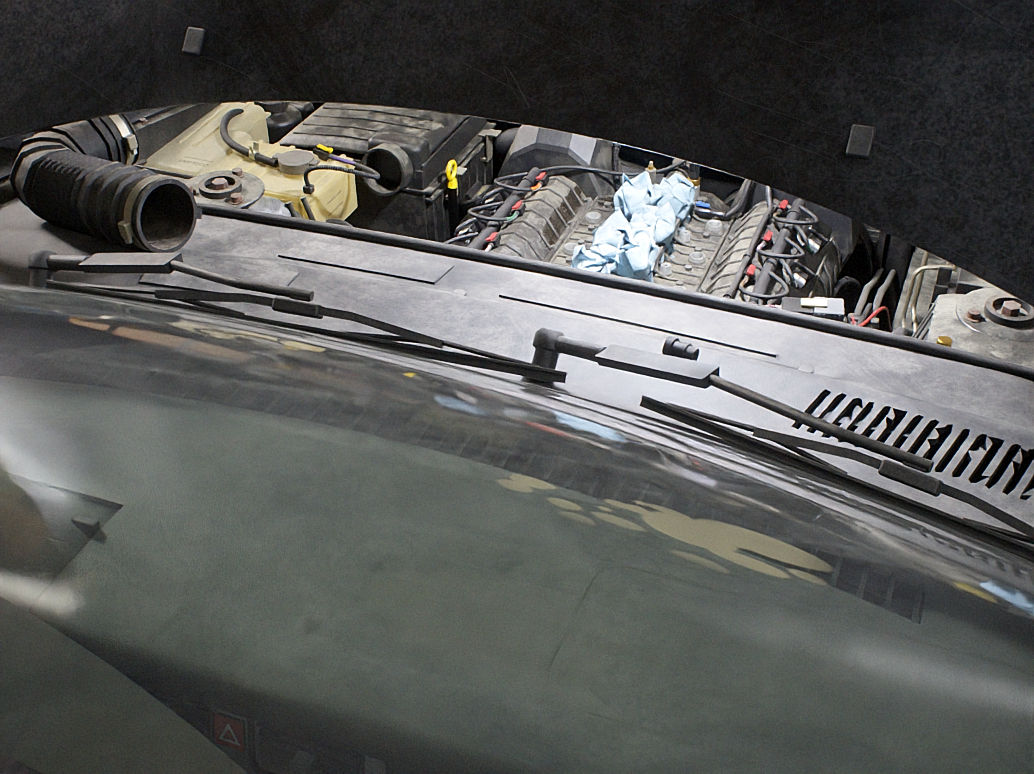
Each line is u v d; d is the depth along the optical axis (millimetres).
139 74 1456
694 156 1268
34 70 1503
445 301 1485
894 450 1080
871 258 2306
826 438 1273
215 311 1311
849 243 2083
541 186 2107
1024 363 1495
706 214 2085
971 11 1206
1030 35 1194
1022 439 1267
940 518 1058
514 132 2337
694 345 1411
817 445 1110
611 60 1298
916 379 1374
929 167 1204
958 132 1200
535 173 2125
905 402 1319
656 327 1453
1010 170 1187
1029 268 1176
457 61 1346
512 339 1422
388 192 2056
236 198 1823
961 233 1193
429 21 1358
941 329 1564
